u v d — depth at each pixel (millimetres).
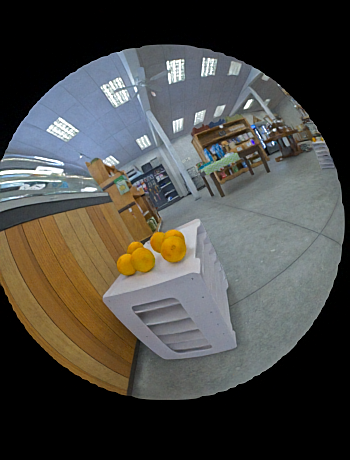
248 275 760
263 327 407
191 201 5134
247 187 2771
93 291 530
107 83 2406
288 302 424
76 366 193
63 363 149
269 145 7551
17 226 294
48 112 2013
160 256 575
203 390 224
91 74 1704
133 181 8139
